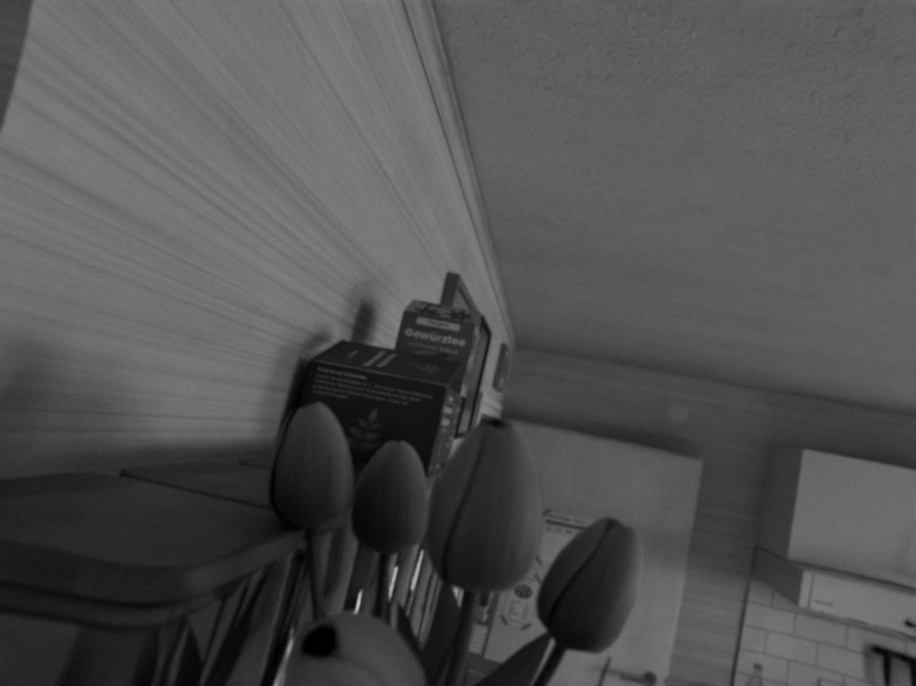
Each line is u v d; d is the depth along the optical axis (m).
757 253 1.038
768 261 1.065
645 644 2.379
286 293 0.430
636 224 1.012
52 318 0.238
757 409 2.613
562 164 0.846
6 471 0.233
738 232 0.964
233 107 0.327
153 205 0.282
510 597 2.457
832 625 2.442
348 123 0.478
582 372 2.715
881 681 2.398
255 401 0.417
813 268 1.055
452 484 0.147
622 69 0.611
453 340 0.567
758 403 2.617
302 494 0.201
